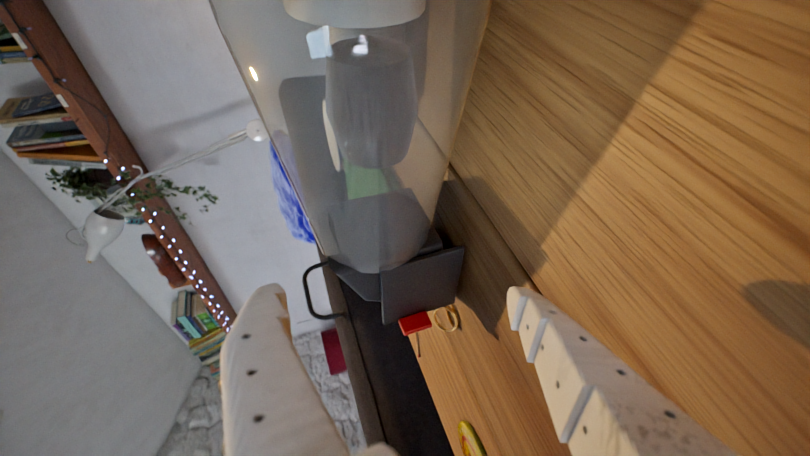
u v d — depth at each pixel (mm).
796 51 65
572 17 110
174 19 1447
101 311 2145
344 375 3279
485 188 185
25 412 1782
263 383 60
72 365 2001
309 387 59
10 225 1623
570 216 130
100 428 2236
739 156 77
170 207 2028
